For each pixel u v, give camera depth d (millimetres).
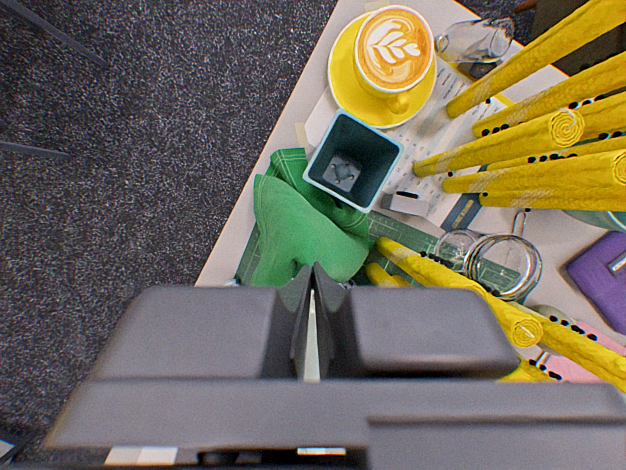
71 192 1062
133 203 1074
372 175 313
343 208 285
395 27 267
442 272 187
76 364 1169
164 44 992
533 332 166
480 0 993
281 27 992
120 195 1068
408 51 271
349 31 307
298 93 333
